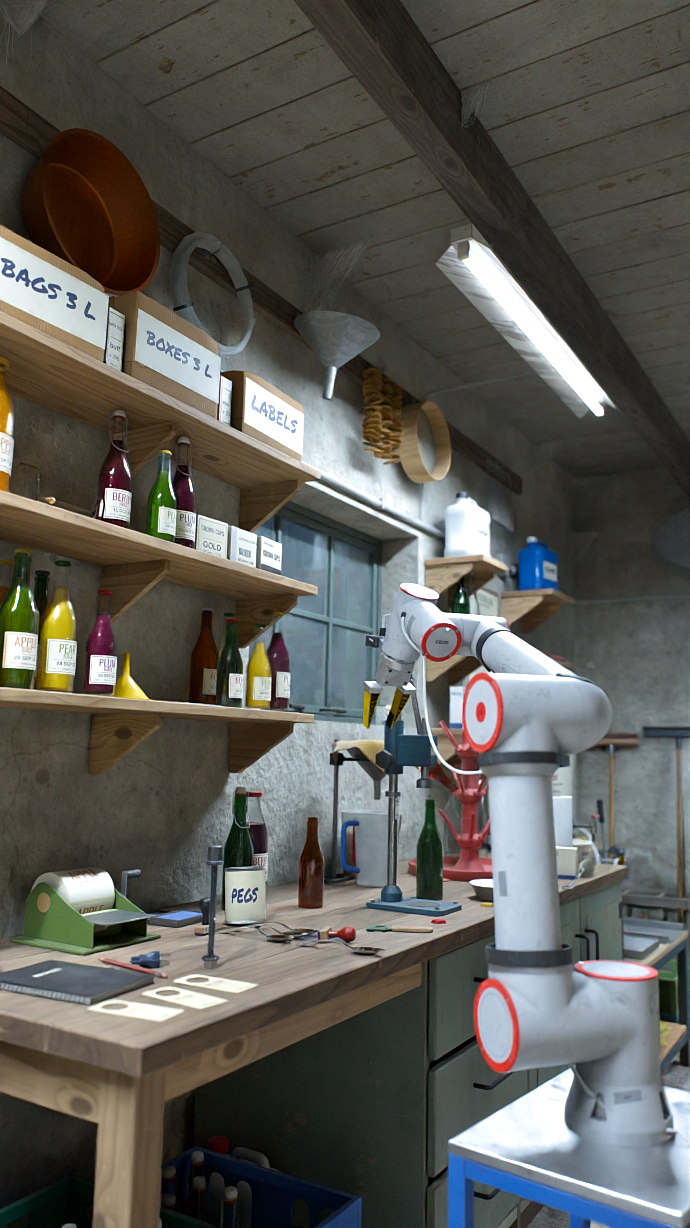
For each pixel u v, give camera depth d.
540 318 2.625
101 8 1.908
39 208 1.756
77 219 1.936
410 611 1.747
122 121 2.136
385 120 2.234
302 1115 1.956
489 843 3.465
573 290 2.836
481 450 3.869
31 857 1.790
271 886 2.459
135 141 2.171
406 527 3.281
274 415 2.194
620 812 4.694
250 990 1.376
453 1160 1.212
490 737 1.304
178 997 1.323
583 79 2.081
